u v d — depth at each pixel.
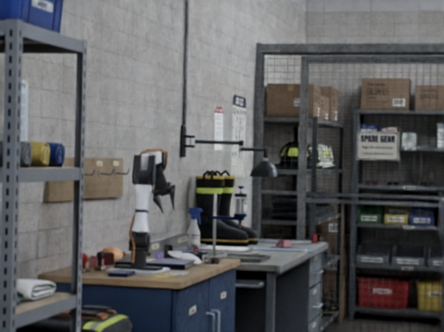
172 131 6.129
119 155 5.273
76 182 3.731
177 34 6.175
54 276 4.333
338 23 10.239
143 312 4.251
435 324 9.689
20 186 4.183
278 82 9.064
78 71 3.729
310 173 8.241
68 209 4.660
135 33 5.461
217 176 6.420
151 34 5.714
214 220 5.627
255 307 6.502
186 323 4.365
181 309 4.289
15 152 3.188
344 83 10.225
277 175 6.126
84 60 3.700
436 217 10.016
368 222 9.753
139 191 4.574
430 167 10.029
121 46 5.261
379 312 9.701
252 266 5.381
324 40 10.272
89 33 4.846
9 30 3.187
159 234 5.938
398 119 10.101
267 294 5.383
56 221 4.535
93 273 4.427
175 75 6.157
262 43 8.410
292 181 9.756
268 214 8.803
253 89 8.140
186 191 6.438
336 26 10.244
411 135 9.684
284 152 8.444
